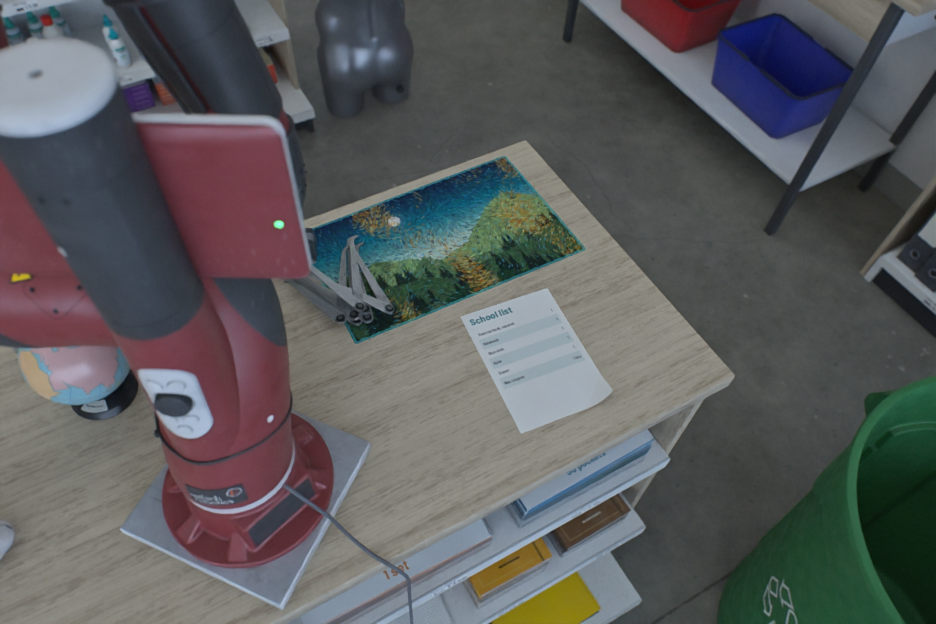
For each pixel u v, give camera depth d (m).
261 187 0.508
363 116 2.792
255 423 0.717
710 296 2.327
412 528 0.900
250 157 0.486
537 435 0.979
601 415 0.999
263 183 0.505
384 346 1.055
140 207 0.476
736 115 2.514
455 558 1.104
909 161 2.492
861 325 2.277
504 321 1.087
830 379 2.158
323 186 2.566
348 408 0.994
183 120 0.470
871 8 1.859
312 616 1.023
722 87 2.558
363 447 0.943
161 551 0.872
